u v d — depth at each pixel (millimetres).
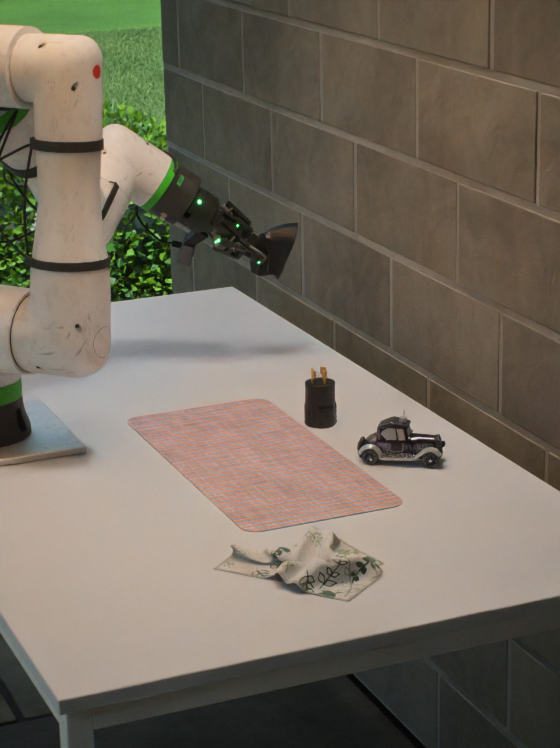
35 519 2668
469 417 3197
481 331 3112
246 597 2396
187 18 4263
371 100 3394
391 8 3259
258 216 4007
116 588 2432
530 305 2939
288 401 3153
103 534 2609
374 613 2341
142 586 2436
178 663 2220
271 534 2595
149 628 2314
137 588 2430
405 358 3413
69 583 2450
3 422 2931
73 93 2718
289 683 2267
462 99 3059
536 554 2508
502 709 3233
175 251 4571
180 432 3009
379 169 3403
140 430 3023
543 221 2864
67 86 2714
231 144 4102
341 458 2876
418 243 3293
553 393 2911
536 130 2851
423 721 3557
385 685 3708
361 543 2557
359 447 2857
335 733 3637
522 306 2964
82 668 2213
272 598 2391
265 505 2696
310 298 3799
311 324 3810
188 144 4376
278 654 2238
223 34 4060
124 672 2200
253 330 3569
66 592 2423
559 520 2621
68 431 2996
